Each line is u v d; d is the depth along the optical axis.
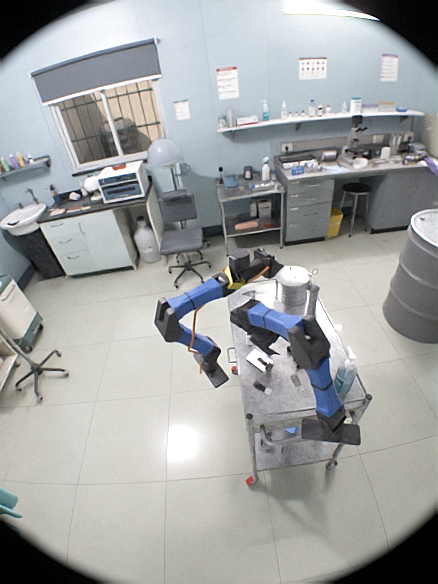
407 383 1.821
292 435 1.477
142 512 1.456
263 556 1.226
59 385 2.207
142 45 2.310
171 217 2.900
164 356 2.307
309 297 1.208
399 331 2.141
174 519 1.415
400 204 2.961
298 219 3.023
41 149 2.856
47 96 2.503
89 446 1.791
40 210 2.993
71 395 2.121
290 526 1.319
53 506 1.497
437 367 1.865
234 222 3.350
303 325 0.760
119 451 1.748
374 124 2.914
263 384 1.077
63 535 1.361
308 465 1.545
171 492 1.528
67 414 1.994
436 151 2.733
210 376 1.124
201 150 3.031
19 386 2.154
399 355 2.001
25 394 2.168
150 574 1.199
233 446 1.694
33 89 2.450
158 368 2.223
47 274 3.456
